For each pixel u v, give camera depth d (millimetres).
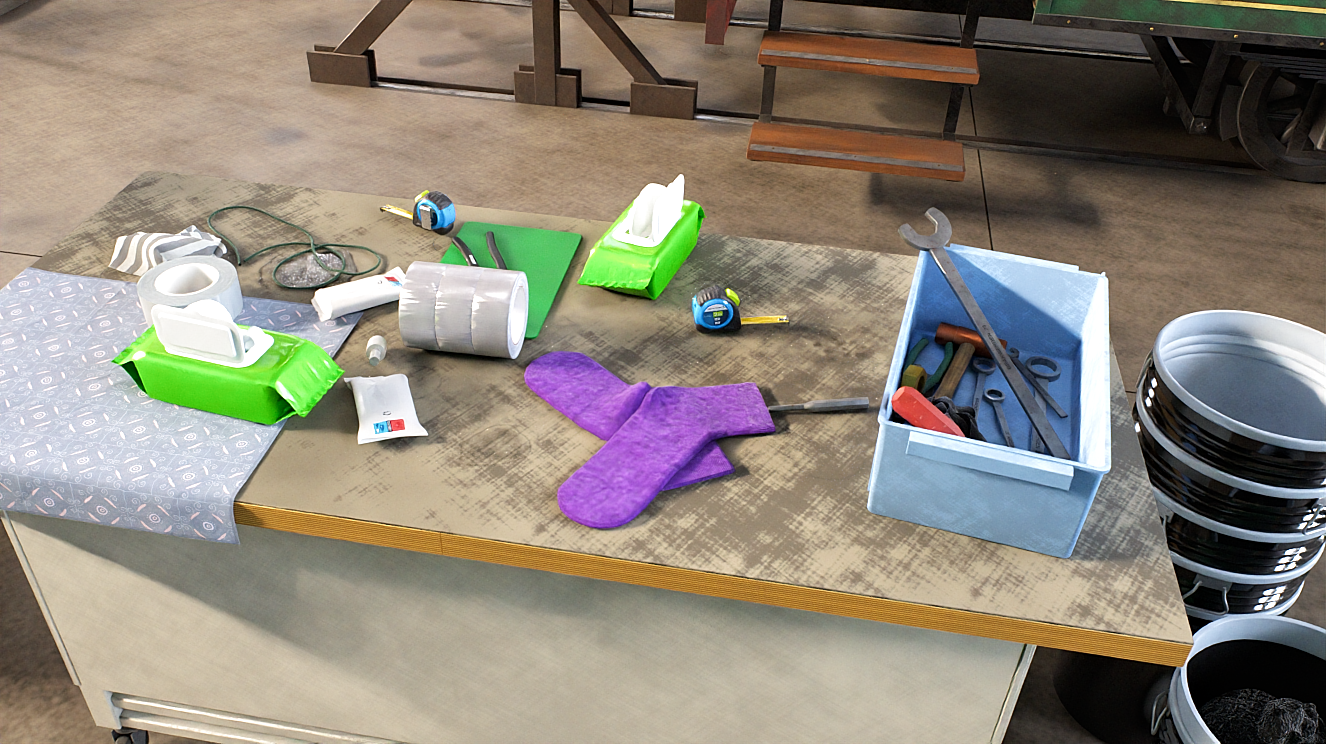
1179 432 1635
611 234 1637
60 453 1325
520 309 1523
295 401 1348
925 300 1556
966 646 1383
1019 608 1180
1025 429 1417
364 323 1565
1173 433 1652
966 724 1469
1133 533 1276
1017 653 1375
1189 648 1154
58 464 1308
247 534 1493
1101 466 1170
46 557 1598
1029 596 1194
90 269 1655
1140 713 1927
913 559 1233
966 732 1479
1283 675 1722
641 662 1509
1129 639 1162
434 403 1427
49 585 1637
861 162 3375
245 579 1550
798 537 1255
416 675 1613
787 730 1541
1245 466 1578
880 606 1196
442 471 1324
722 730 1566
